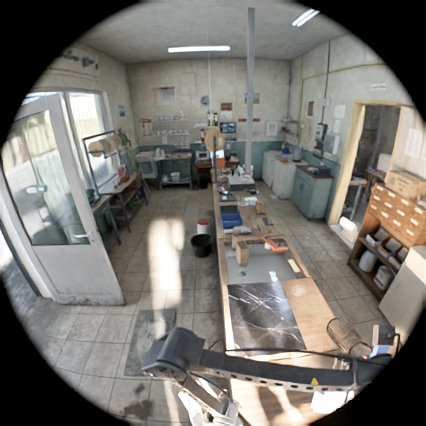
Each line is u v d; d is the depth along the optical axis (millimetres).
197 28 2681
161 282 2493
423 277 1392
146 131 5172
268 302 1138
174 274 2615
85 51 2622
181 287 2417
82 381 1408
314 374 300
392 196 1844
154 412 1268
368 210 2211
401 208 1738
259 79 4723
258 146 5527
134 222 3882
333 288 2308
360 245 2485
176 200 4792
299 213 4045
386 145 5140
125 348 1734
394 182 1837
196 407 659
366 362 280
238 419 613
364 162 5881
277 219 3848
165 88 4711
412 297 1498
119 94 4082
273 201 4599
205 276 2572
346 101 2798
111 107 3733
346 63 2621
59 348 1653
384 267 2092
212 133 2795
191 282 2486
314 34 2726
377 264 2406
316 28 2456
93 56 2891
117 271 2671
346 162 3044
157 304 2197
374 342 338
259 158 5689
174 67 4497
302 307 1097
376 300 2086
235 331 987
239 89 4819
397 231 1797
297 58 4185
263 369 322
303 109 4233
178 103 4900
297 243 3147
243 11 2124
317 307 1089
